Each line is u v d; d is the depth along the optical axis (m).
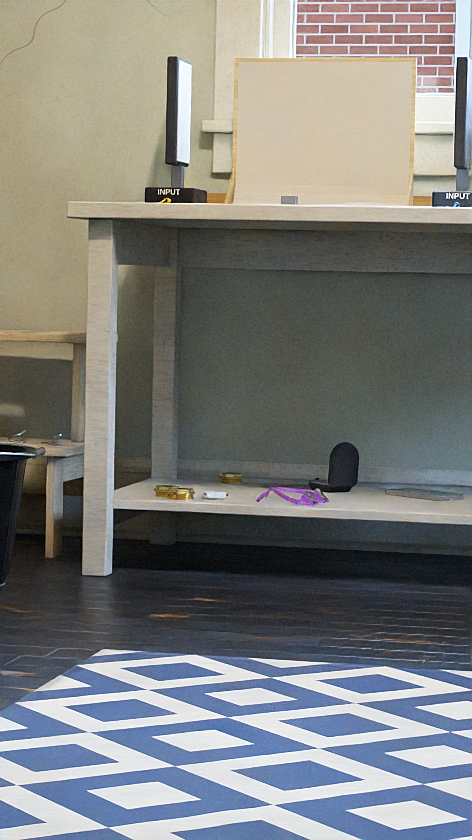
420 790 2.430
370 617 3.733
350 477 4.443
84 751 2.593
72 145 4.798
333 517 4.119
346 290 4.684
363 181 4.533
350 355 4.690
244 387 4.746
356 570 4.348
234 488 4.488
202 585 4.081
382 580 4.208
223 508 4.165
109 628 3.549
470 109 4.440
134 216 4.077
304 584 4.127
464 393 4.641
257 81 4.570
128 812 2.299
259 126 4.575
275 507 4.143
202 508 4.174
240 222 4.160
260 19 4.672
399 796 2.399
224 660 3.244
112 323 4.150
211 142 4.729
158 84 4.747
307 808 2.335
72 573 4.206
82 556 4.176
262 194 4.569
